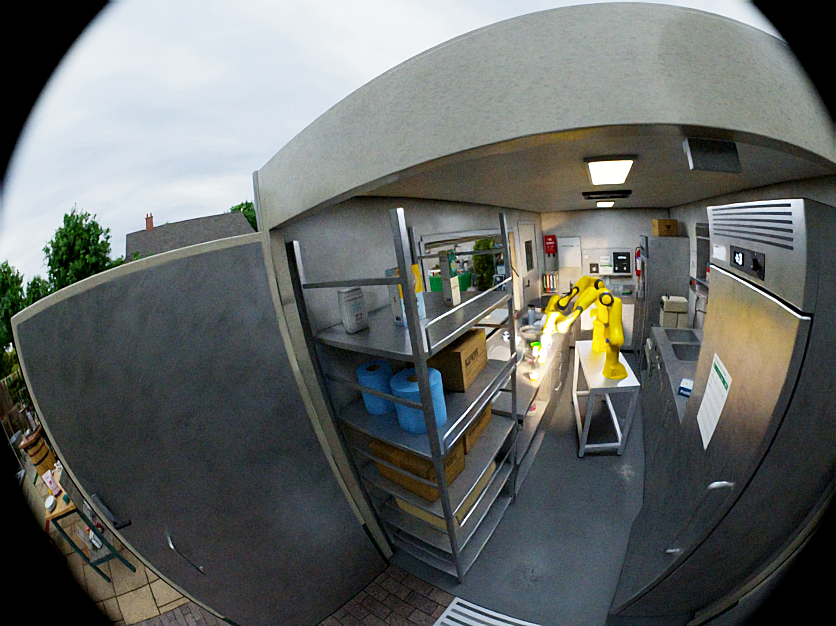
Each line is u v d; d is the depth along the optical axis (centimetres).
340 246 116.4
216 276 66.8
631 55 19.6
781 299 26.0
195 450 58.3
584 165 95.8
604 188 157.9
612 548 106.9
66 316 25.6
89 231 667.1
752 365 36.8
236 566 57.5
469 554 127.2
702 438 60.7
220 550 54.9
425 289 168.4
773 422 22.4
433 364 124.3
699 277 155.1
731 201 105.1
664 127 22.5
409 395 91.9
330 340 96.2
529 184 144.2
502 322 285.8
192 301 61.0
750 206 34.0
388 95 43.7
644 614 45.2
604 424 230.2
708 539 31.6
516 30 26.9
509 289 129.7
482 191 160.5
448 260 113.6
